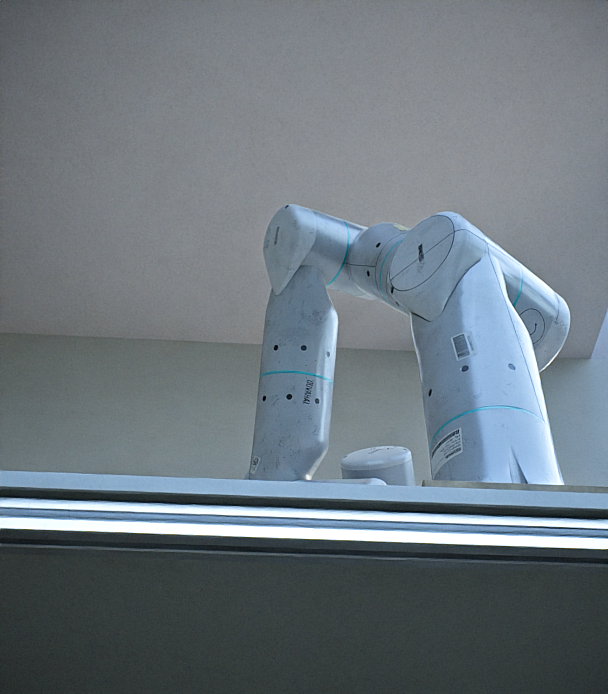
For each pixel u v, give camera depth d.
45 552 1.030
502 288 1.332
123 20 2.570
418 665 1.230
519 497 1.063
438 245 1.360
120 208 2.913
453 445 1.189
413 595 1.145
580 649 1.215
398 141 2.795
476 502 1.055
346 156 2.821
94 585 1.124
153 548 1.032
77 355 3.152
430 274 1.344
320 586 1.132
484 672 1.241
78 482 1.035
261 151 2.807
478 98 2.720
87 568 1.105
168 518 1.036
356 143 2.797
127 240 2.981
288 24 2.584
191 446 2.968
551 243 3.013
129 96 2.699
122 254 3.012
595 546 1.045
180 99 2.707
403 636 1.193
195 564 1.104
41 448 2.926
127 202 2.901
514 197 2.913
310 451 1.664
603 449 3.069
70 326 3.177
